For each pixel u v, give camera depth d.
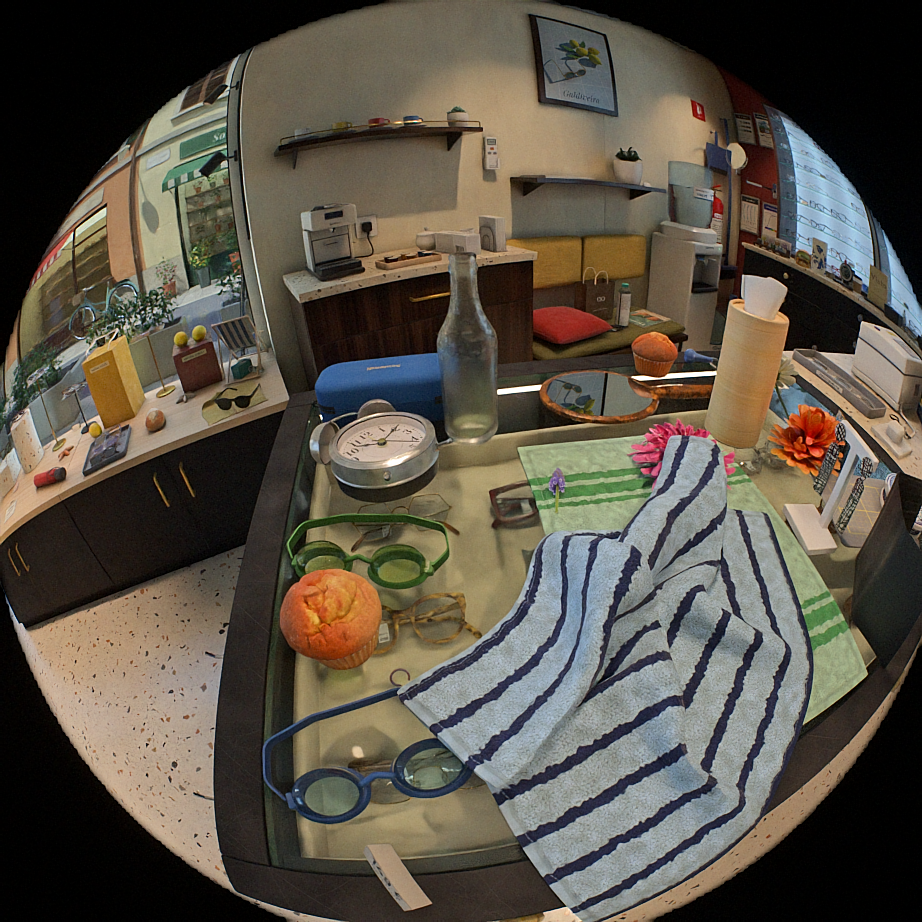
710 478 0.350
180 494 1.316
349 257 1.355
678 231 1.960
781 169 1.614
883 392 0.576
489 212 1.712
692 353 0.639
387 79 1.166
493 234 1.421
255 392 1.338
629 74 1.480
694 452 0.374
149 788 0.757
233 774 0.213
